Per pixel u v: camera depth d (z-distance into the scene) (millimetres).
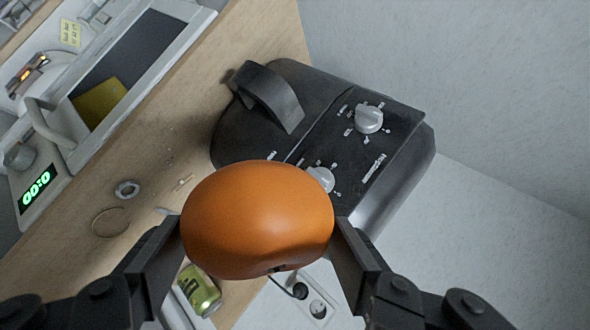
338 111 271
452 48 313
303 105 295
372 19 358
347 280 86
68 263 317
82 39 703
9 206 409
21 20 639
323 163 254
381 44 386
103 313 54
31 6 657
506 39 264
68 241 299
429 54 343
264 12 327
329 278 515
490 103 342
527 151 368
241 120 323
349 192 233
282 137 288
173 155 347
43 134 320
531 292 398
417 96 429
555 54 245
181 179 386
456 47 308
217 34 294
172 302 593
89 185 280
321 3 399
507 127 356
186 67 288
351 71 497
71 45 690
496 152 413
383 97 258
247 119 319
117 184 306
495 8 247
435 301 68
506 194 459
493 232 445
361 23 378
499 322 57
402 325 55
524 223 434
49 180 335
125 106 338
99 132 337
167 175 359
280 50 390
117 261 381
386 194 240
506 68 288
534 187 421
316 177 226
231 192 76
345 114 266
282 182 79
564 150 326
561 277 392
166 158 341
